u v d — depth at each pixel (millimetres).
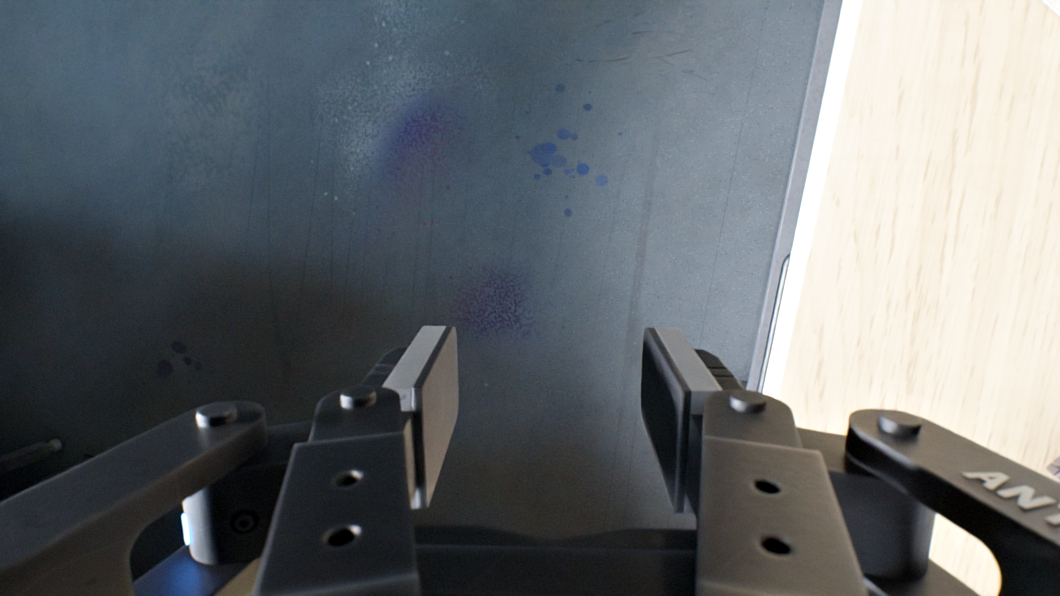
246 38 1349
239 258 1433
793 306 234
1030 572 58
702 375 100
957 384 219
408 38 1228
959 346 217
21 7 1547
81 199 1567
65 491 65
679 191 1102
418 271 1289
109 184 1531
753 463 61
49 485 66
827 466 79
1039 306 208
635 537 60
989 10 202
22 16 1550
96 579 61
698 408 94
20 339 1709
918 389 223
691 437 94
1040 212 205
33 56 1556
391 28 1237
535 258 1204
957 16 205
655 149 1106
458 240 1251
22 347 1711
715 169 1078
